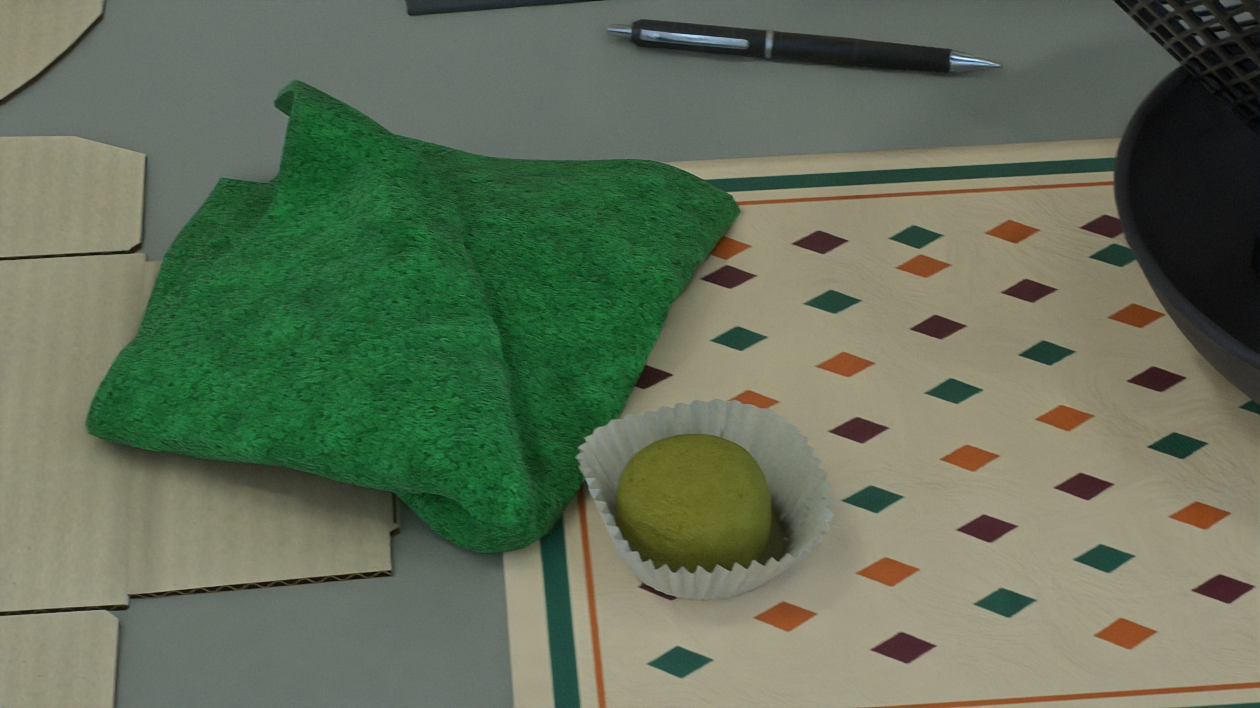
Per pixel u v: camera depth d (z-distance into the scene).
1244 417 0.950
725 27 1.092
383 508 0.917
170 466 0.931
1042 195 1.034
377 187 0.956
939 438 0.944
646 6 1.119
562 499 0.911
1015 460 0.936
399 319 0.916
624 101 1.075
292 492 0.922
